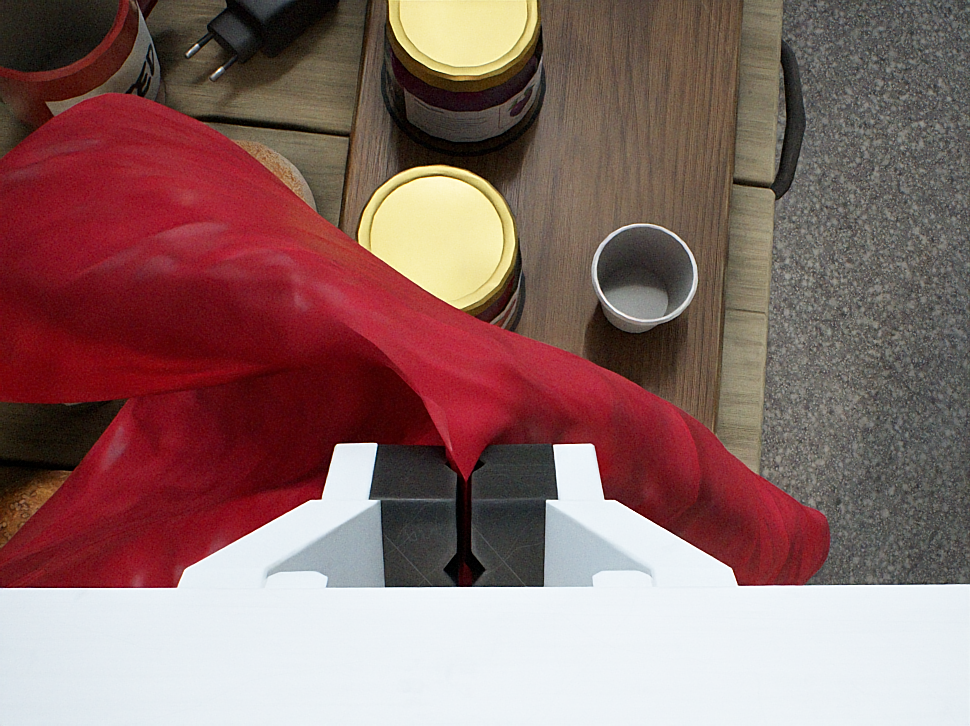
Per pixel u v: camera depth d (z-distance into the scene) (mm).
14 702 84
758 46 677
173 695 85
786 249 1333
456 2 561
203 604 96
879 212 1351
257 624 93
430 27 558
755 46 677
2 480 600
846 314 1329
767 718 86
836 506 1297
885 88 1374
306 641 92
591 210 623
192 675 87
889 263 1343
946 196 1363
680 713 86
